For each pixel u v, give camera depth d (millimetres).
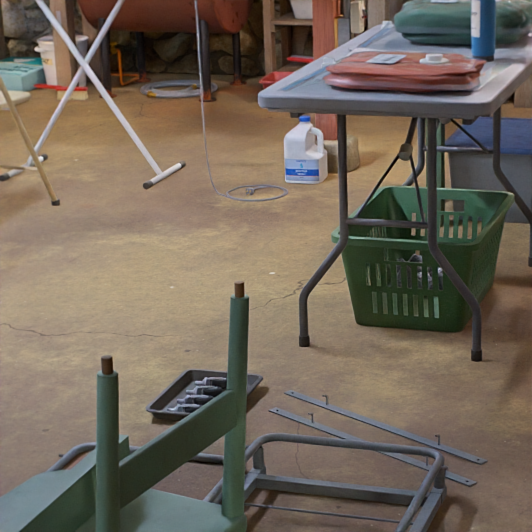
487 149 4897
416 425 3783
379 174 6181
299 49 8088
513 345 4296
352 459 3603
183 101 7691
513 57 4377
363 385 4040
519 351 4250
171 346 4354
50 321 4582
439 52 4486
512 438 3695
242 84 8058
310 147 6082
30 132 7089
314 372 4137
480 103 3794
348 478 3506
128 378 4128
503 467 3541
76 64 7941
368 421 3803
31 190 6072
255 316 4581
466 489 3437
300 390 4017
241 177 6189
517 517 3302
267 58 7817
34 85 7822
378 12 7397
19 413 3916
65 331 4495
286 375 4121
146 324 4536
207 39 7585
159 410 3834
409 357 4226
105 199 5913
